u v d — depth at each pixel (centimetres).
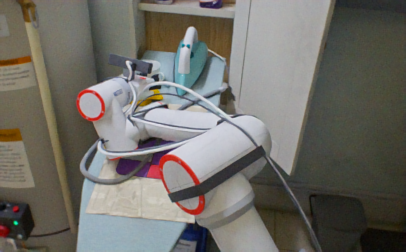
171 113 105.0
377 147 190.7
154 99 138.8
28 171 146.9
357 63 168.0
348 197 208.7
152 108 112.9
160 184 110.8
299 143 132.9
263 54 134.9
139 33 161.7
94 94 104.7
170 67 156.3
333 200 200.3
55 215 163.1
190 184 72.5
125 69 119.1
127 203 105.6
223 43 170.0
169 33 170.7
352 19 157.8
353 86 174.3
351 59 167.3
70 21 129.1
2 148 139.8
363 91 175.0
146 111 113.4
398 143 187.9
